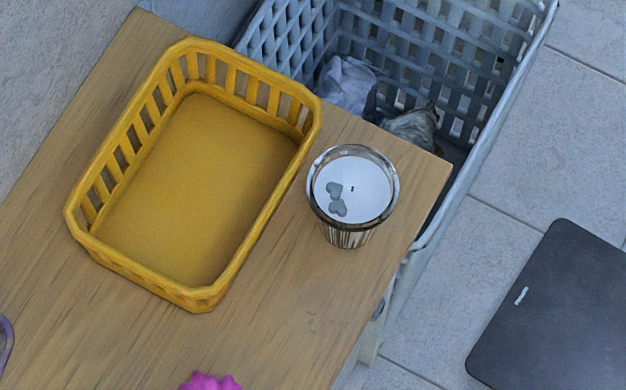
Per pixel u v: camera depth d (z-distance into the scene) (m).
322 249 1.620
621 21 2.662
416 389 2.415
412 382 2.419
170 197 1.632
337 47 2.496
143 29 1.708
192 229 1.620
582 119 2.592
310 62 2.398
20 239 1.615
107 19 1.661
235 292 1.600
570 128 2.586
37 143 1.644
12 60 1.475
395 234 1.628
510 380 2.399
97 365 1.568
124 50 1.698
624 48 2.643
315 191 1.554
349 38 2.464
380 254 1.619
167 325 1.585
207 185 1.638
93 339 1.577
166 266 1.604
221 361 1.573
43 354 1.570
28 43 1.491
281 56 2.248
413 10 2.306
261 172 1.645
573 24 2.658
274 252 1.617
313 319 1.591
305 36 2.312
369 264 1.615
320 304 1.597
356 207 1.548
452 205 2.052
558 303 2.447
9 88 1.501
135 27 1.709
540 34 2.082
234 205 1.631
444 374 2.425
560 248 2.481
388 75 2.497
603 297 2.453
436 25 2.309
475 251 2.501
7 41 1.442
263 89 1.685
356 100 2.343
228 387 1.534
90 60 1.673
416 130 2.379
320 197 1.551
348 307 1.597
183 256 1.608
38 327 1.581
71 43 1.597
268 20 2.113
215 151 1.653
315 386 1.566
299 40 2.287
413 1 2.289
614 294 2.455
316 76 2.486
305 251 1.618
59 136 1.659
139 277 1.577
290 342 1.582
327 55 2.478
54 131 1.661
